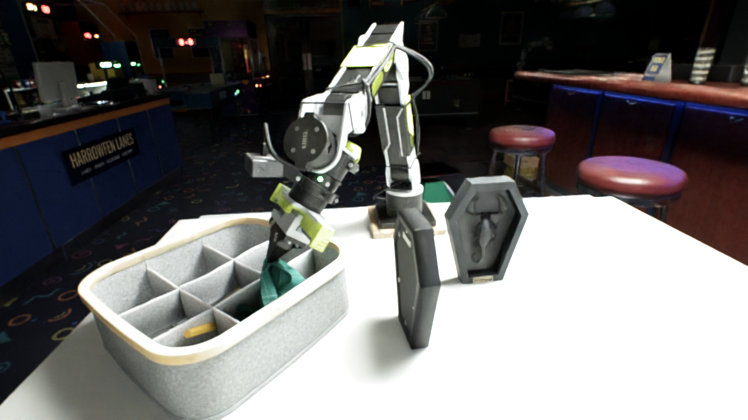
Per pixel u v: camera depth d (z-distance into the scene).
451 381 0.517
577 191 2.737
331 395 0.502
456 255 0.704
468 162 4.502
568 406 0.476
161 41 6.040
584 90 2.616
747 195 1.569
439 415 0.469
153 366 0.456
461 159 4.637
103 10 9.215
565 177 2.880
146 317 0.568
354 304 0.684
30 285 2.260
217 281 0.661
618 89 1.875
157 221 3.115
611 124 2.353
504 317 0.638
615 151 2.329
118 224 3.081
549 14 9.833
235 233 0.794
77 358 0.578
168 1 9.222
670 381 0.507
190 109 6.133
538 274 0.757
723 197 1.671
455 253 0.705
